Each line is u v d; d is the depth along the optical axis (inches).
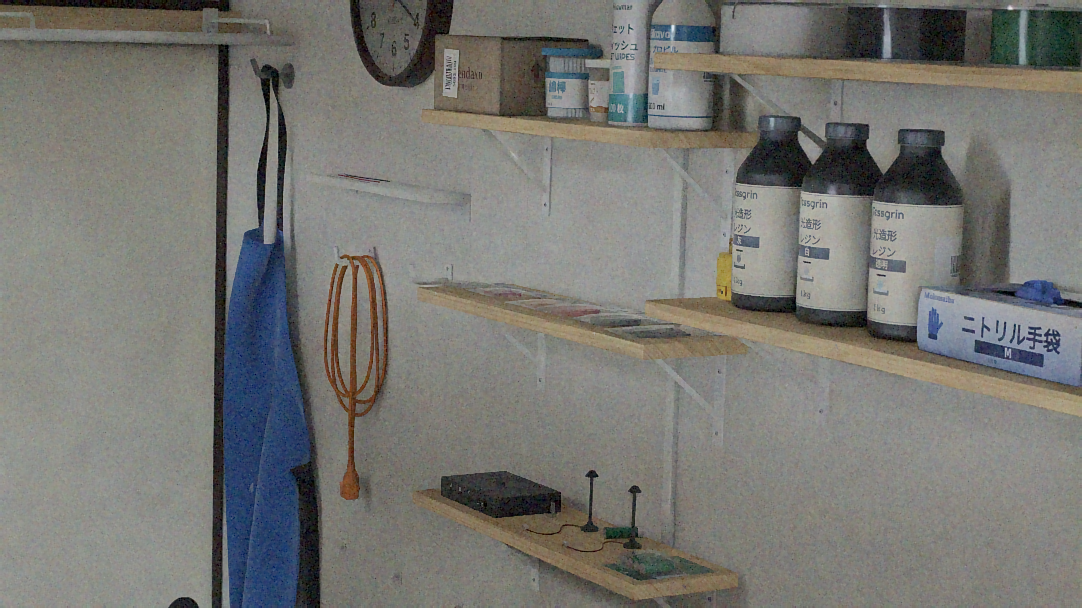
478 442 124.26
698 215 104.53
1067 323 74.02
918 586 91.52
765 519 100.73
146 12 148.11
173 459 155.28
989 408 87.36
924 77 78.12
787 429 99.03
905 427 91.89
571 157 114.39
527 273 118.78
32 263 148.31
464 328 125.21
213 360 155.92
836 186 86.63
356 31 132.85
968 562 88.76
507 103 108.77
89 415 151.70
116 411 152.67
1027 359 75.88
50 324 149.48
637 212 109.13
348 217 137.95
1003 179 86.17
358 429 137.81
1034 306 76.16
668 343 98.23
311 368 143.64
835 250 86.87
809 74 83.89
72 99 148.34
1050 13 76.69
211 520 157.34
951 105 88.66
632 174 109.39
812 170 87.73
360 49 132.34
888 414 92.83
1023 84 73.74
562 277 115.62
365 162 135.56
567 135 102.52
